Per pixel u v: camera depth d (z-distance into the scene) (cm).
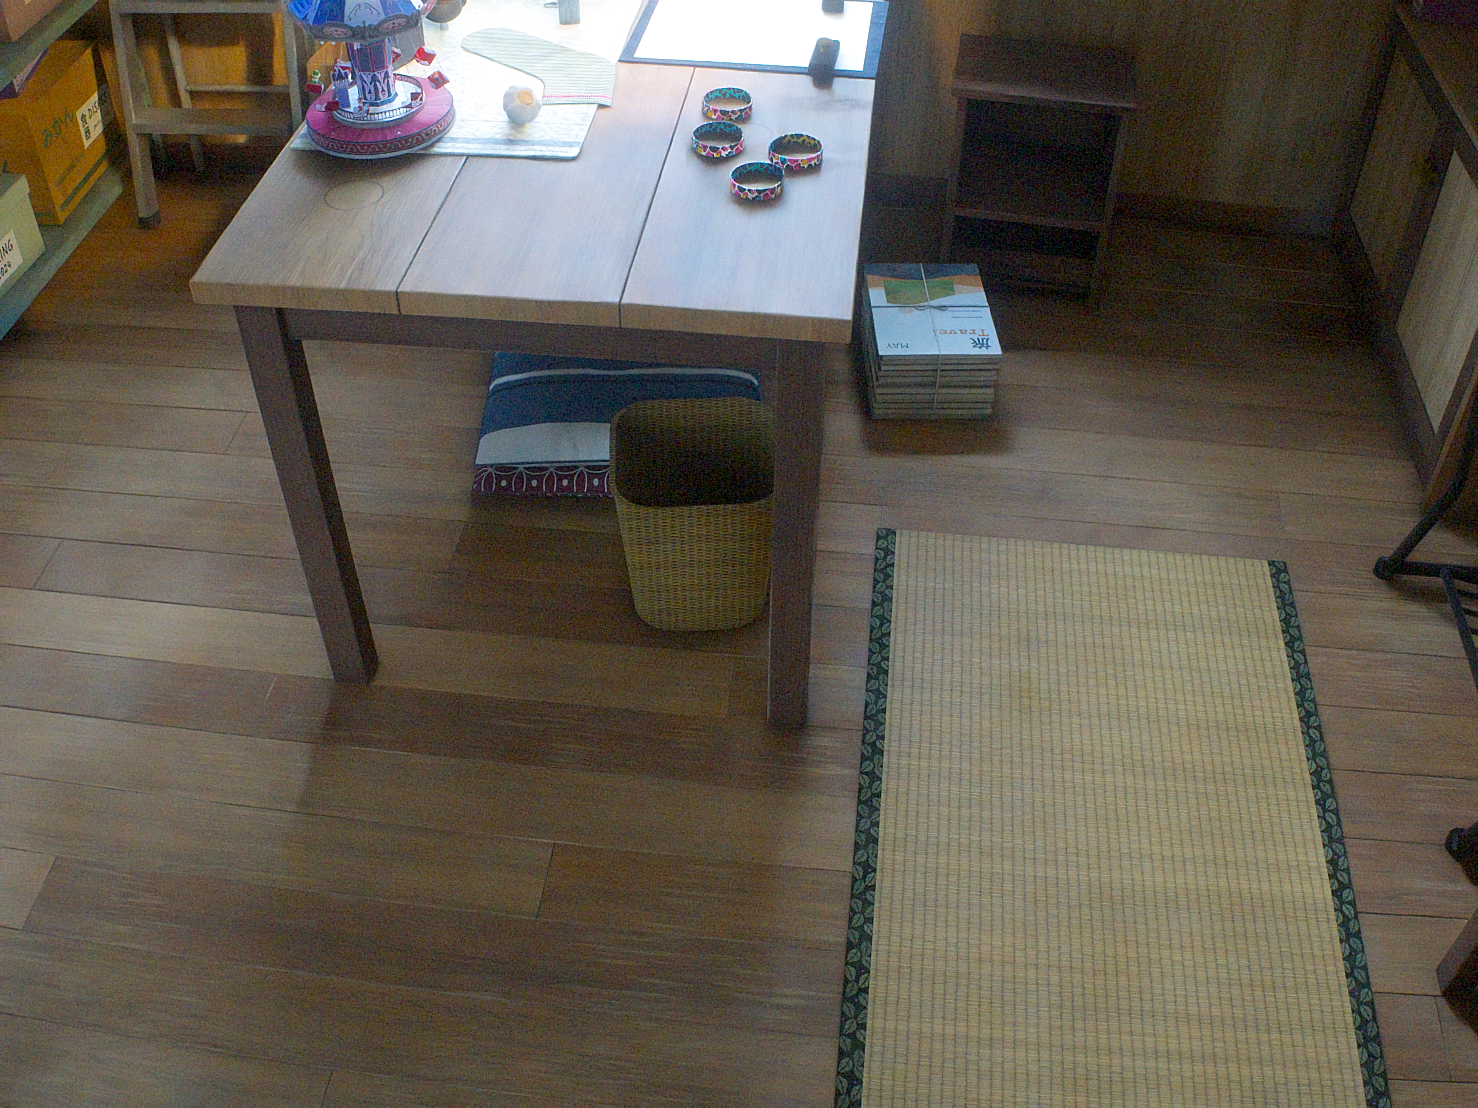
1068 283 283.5
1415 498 242.9
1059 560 230.7
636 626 220.5
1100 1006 173.9
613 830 193.4
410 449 250.5
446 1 201.4
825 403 260.2
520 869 188.8
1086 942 180.5
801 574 185.3
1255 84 283.5
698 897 185.9
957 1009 173.8
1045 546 233.0
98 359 270.4
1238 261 296.5
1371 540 235.1
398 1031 171.5
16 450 250.7
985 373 250.4
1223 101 287.1
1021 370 267.8
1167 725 206.1
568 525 236.7
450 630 219.9
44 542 233.3
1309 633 219.8
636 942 181.0
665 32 206.0
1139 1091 165.7
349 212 170.2
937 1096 165.6
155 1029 170.6
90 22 301.7
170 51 298.9
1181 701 209.4
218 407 259.2
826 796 197.7
